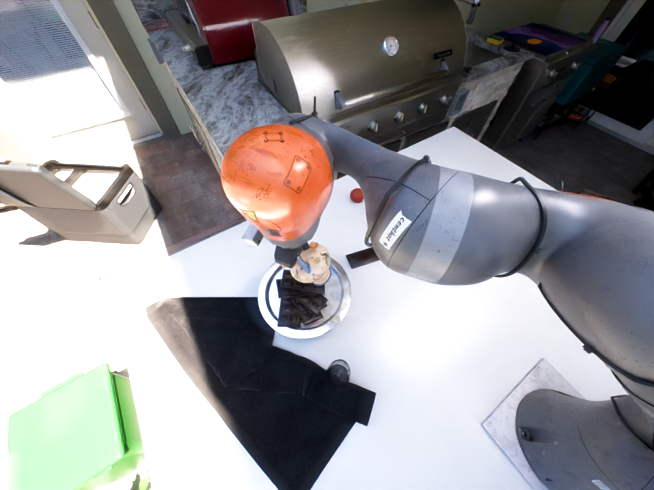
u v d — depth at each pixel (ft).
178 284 2.966
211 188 7.407
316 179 0.926
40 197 4.724
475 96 5.840
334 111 4.005
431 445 2.172
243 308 2.804
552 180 7.863
